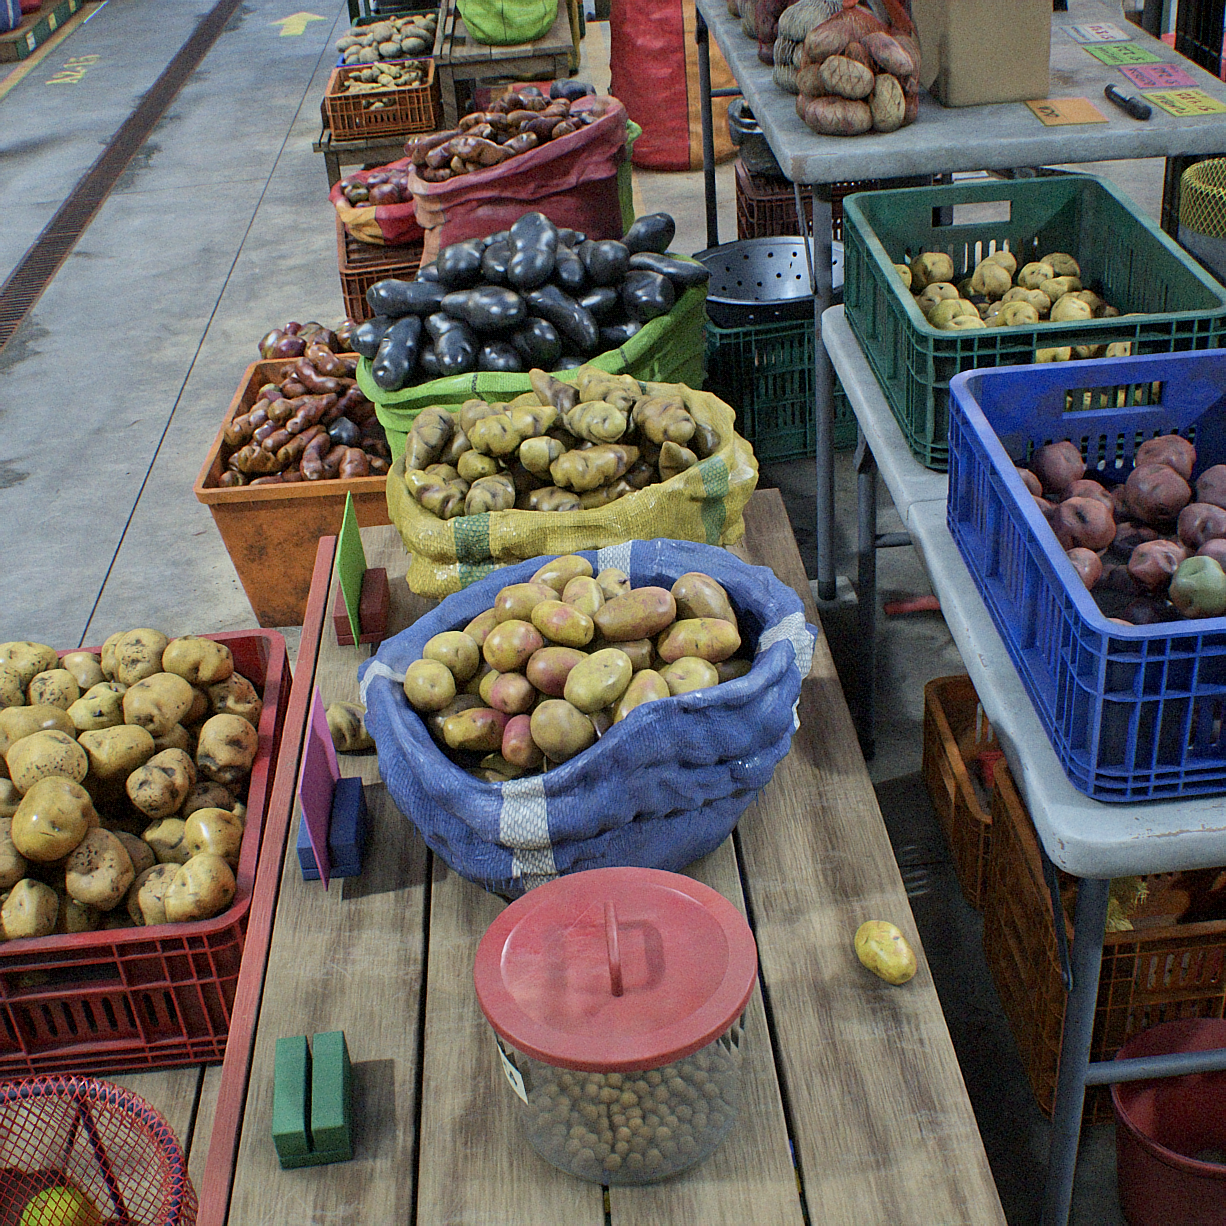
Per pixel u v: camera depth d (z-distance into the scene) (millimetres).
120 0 9137
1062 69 2580
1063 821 1350
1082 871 1345
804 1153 1083
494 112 3650
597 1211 1057
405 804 1241
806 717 1503
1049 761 1419
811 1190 1057
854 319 2222
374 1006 1232
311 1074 1158
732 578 1372
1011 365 1822
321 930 1308
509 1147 1108
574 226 3550
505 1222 1055
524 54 5205
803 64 2364
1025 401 1714
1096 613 1298
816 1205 1047
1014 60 2402
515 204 3505
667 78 5227
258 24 8148
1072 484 1644
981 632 1599
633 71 5268
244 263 4996
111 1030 1553
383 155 5377
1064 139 2281
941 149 2282
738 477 1580
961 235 2253
